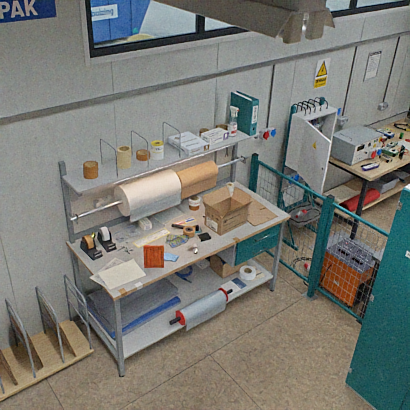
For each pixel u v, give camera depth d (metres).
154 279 3.554
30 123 3.276
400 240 3.003
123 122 3.739
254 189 4.927
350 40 5.034
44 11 3.005
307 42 4.637
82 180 3.496
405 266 3.032
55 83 3.260
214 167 4.253
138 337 3.988
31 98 3.203
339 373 3.987
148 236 3.982
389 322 3.275
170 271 3.628
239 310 4.558
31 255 3.758
